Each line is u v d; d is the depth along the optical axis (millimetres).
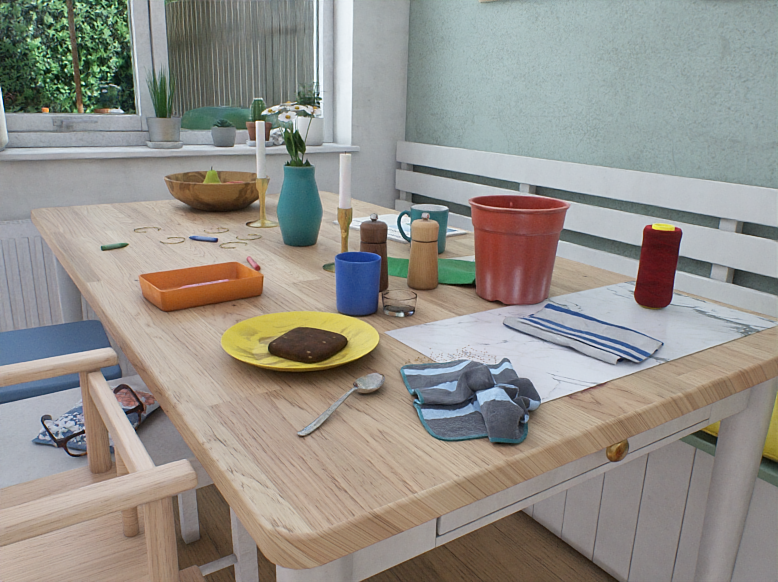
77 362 833
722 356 862
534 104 2005
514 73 2056
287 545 490
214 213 1747
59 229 1495
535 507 1674
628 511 1426
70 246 1341
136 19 2085
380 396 717
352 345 843
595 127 1830
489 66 2144
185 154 2102
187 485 595
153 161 2076
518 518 1708
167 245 1375
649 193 1649
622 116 1752
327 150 2386
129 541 758
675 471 1313
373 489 548
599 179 1770
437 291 1110
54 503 547
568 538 1590
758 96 1455
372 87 2452
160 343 847
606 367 811
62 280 1736
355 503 528
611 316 1005
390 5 2406
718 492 1061
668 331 947
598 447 676
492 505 701
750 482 1045
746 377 827
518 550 1587
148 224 1580
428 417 667
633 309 1042
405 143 2493
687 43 1575
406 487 552
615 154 1787
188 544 1572
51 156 1890
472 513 685
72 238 1411
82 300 1973
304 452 601
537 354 846
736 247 1483
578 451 657
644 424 716
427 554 1564
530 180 1982
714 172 1563
